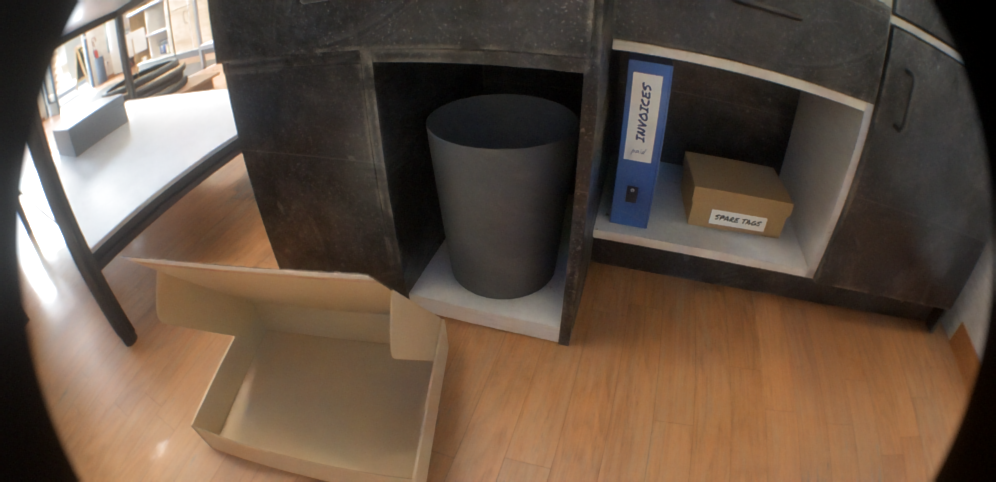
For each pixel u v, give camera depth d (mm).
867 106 483
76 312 688
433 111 671
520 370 669
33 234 973
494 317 716
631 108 660
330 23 470
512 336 725
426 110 687
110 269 829
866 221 566
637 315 758
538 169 587
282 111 594
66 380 526
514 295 734
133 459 449
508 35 429
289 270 346
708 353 680
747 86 825
